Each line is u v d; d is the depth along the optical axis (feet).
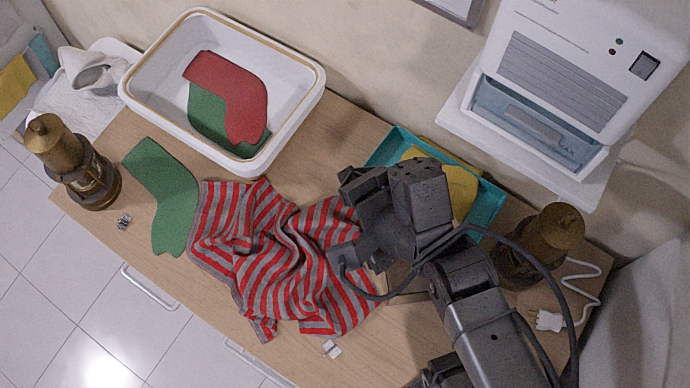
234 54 3.321
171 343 5.452
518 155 1.803
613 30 1.172
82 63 4.164
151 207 2.944
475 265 1.736
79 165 2.567
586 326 2.949
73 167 2.537
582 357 2.714
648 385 1.829
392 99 3.027
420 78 2.703
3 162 6.192
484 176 3.135
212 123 3.108
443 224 1.899
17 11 5.009
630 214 2.561
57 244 5.815
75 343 5.405
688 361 1.643
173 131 2.831
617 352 2.305
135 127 3.132
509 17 1.351
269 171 3.039
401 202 1.911
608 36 1.196
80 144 2.558
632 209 2.518
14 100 5.408
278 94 3.214
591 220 2.827
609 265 2.868
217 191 2.974
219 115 3.129
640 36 1.135
